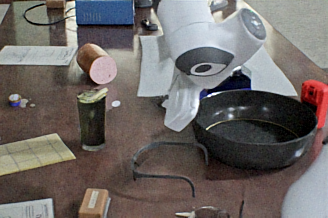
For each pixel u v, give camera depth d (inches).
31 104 65.20
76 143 56.44
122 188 48.83
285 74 75.22
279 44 87.47
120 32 92.59
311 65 78.66
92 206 43.98
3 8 143.96
